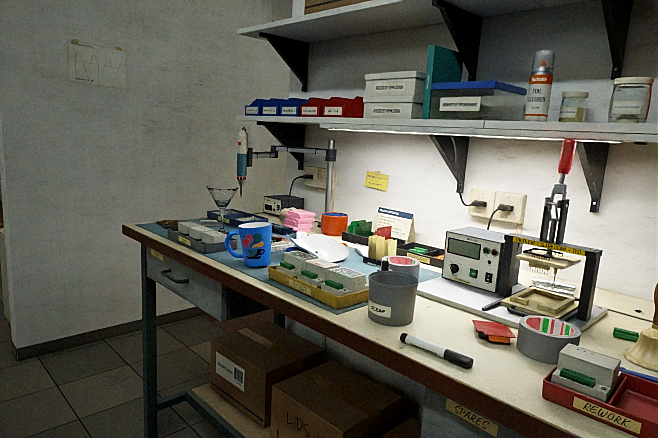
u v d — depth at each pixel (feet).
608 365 2.178
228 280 3.878
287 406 5.086
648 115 3.721
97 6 7.926
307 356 5.860
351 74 5.972
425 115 4.422
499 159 4.645
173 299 9.855
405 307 2.972
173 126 9.215
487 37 4.627
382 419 4.958
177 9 8.880
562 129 3.337
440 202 5.180
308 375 5.510
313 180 6.522
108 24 8.092
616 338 3.003
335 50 6.139
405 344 2.739
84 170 8.219
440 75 4.429
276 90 10.787
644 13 3.683
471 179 4.884
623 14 3.614
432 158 5.206
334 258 4.447
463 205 4.977
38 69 7.491
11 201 7.539
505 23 4.486
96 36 7.993
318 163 6.563
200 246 4.443
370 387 5.332
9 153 7.411
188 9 9.028
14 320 7.875
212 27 9.433
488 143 4.714
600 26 3.911
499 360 2.605
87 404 6.882
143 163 8.925
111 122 8.397
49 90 7.645
